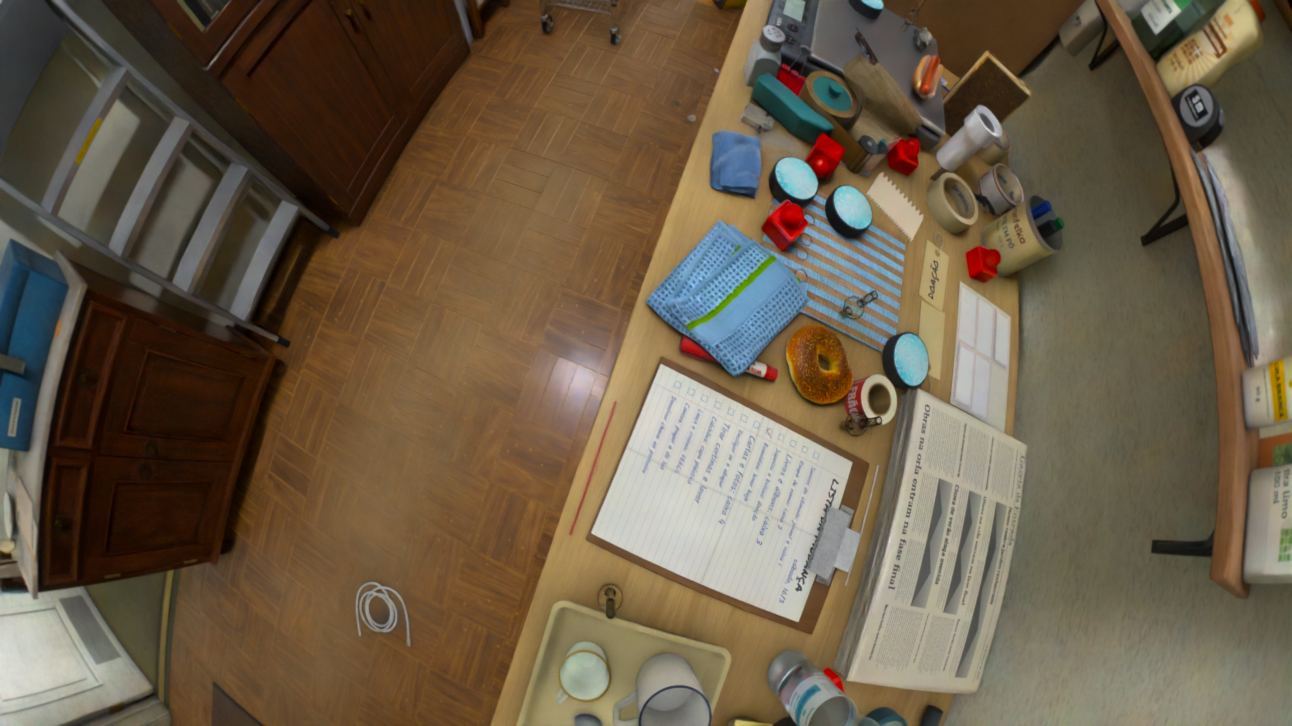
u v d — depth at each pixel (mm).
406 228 1284
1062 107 505
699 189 546
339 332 1198
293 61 738
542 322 1255
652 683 366
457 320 1237
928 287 549
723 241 519
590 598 437
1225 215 141
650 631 412
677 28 1556
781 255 531
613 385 486
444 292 1250
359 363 1185
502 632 1069
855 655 403
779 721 415
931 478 451
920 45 588
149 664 838
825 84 549
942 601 421
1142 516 269
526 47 1478
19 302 246
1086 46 419
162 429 685
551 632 406
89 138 351
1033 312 556
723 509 462
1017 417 544
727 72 599
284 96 763
